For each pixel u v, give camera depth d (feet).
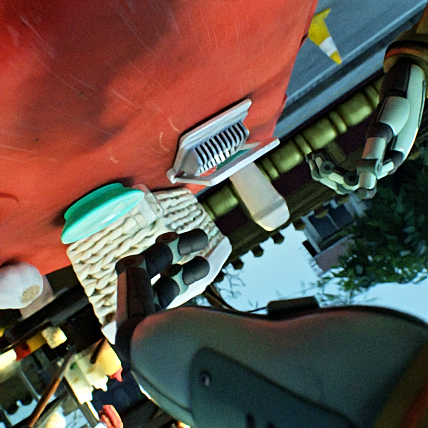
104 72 0.502
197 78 0.725
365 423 0.205
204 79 0.753
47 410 5.075
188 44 0.576
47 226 1.033
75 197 0.946
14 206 0.725
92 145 0.706
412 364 0.184
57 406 5.263
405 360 0.203
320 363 0.224
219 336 0.281
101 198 0.966
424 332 0.214
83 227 1.009
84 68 0.466
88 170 0.821
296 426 0.224
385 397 0.201
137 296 0.410
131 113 0.682
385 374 0.204
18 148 0.545
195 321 0.302
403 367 0.202
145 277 0.459
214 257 1.559
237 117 1.113
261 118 1.566
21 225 0.883
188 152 1.109
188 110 0.870
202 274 0.554
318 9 9.297
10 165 0.577
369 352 0.212
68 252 1.438
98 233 1.400
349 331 0.225
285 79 1.201
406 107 0.865
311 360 0.228
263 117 1.574
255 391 0.243
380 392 0.202
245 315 0.299
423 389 0.171
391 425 0.169
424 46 0.878
